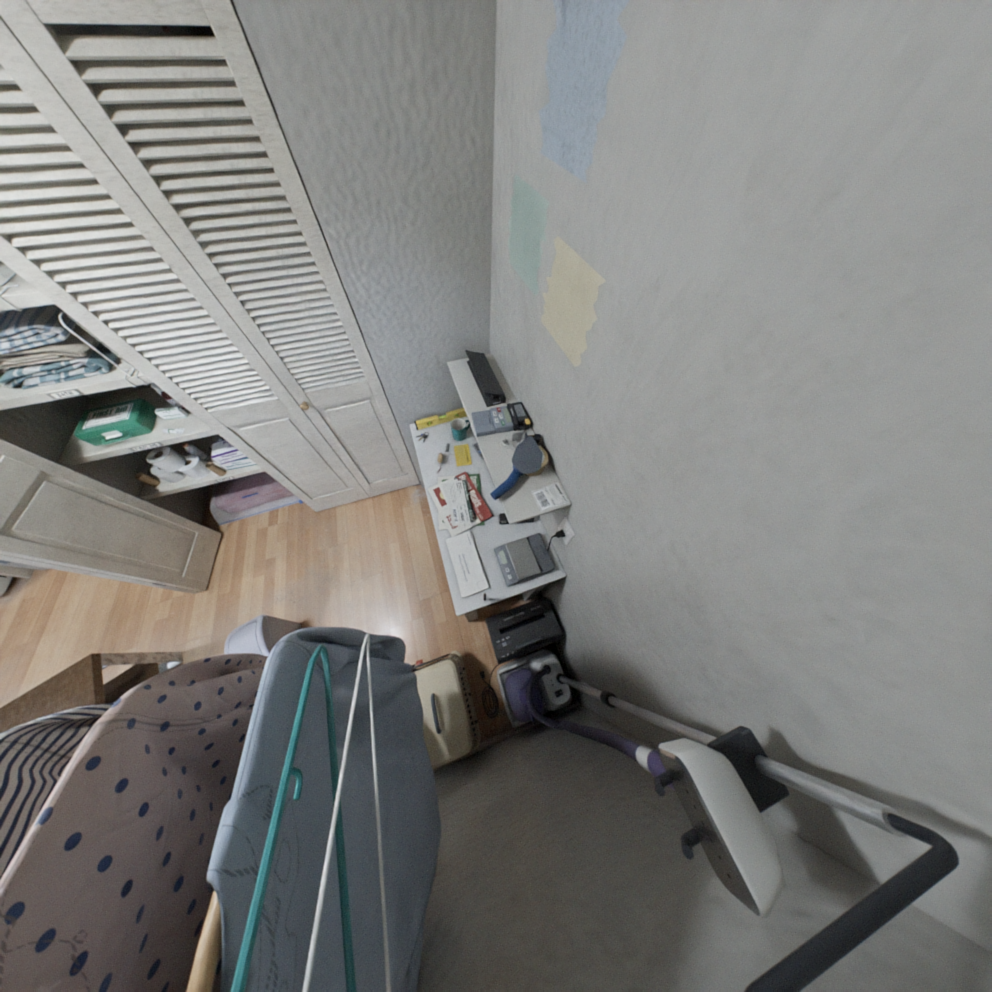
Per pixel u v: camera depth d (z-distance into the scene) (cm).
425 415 157.0
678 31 32.5
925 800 29.7
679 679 63.5
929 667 27.0
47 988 20.7
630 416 56.4
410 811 55.7
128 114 61.2
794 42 24.8
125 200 69.6
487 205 90.5
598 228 51.5
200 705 36.1
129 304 85.0
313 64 61.2
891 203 22.4
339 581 182.1
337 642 46.9
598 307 56.9
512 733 139.1
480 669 159.2
